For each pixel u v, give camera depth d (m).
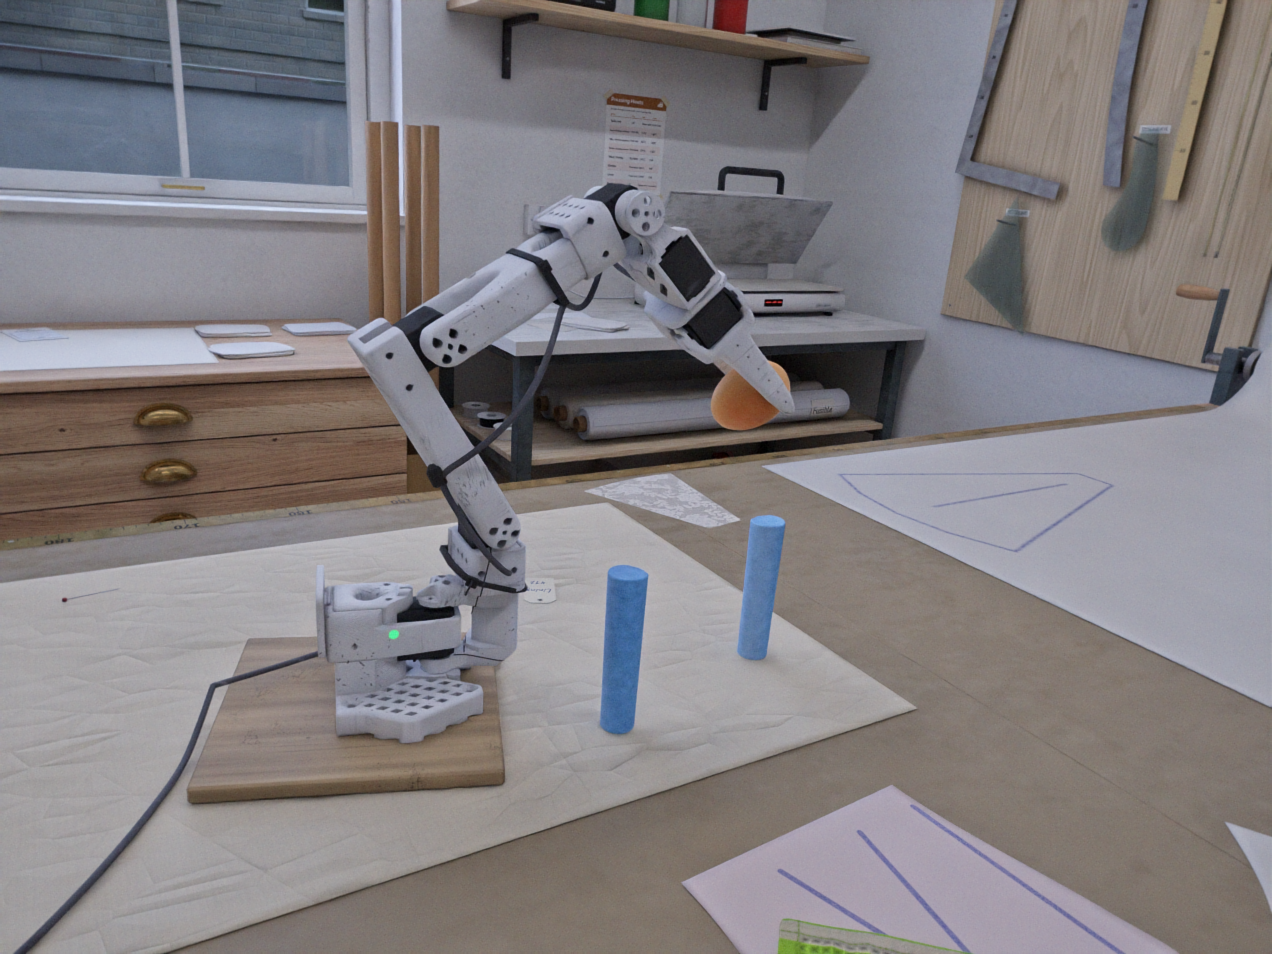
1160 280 2.197
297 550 0.822
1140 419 1.579
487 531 0.544
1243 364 1.793
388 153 2.214
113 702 0.584
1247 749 0.627
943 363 2.791
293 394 1.949
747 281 2.907
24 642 0.644
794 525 0.974
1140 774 0.591
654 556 0.866
